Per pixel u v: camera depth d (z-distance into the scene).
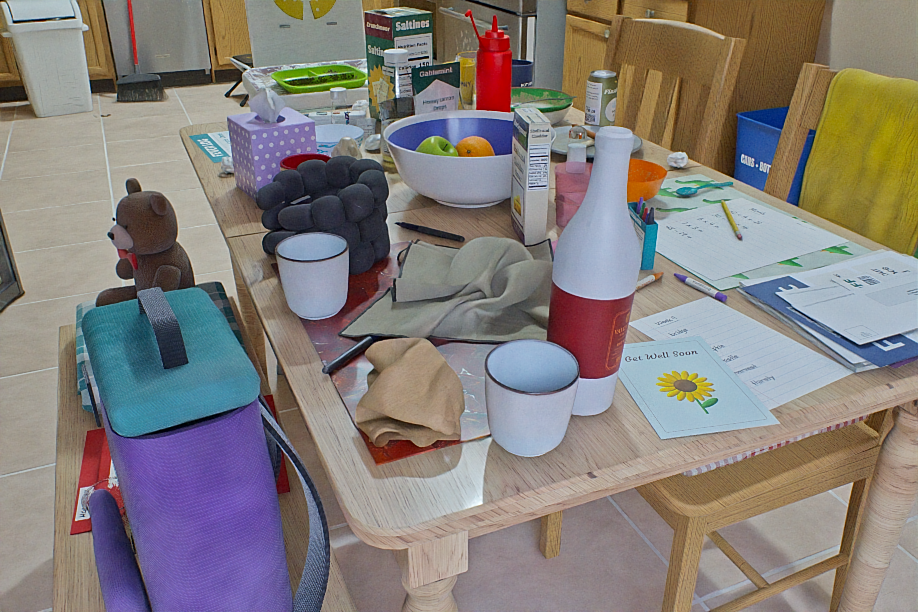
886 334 0.932
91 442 1.248
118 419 0.682
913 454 1.093
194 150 1.633
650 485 1.181
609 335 0.770
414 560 0.784
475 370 0.890
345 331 0.965
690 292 1.065
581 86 3.627
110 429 0.718
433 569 0.800
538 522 1.750
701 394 0.849
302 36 2.377
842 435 1.267
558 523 1.619
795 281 1.065
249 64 4.933
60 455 1.223
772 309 1.009
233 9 5.369
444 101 1.584
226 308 1.487
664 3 2.978
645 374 0.885
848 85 1.298
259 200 1.107
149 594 0.785
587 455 0.762
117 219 1.325
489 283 0.997
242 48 5.497
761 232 1.240
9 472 1.899
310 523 0.884
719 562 1.647
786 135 1.412
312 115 1.780
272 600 0.823
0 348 2.406
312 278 0.950
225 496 0.751
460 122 1.478
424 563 0.792
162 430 0.956
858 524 1.374
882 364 0.882
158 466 0.713
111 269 2.898
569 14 3.630
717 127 1.666
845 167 1.323
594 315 0.756
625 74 3.297
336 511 1.781
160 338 0.728
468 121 1.478
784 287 1.050
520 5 3.591
